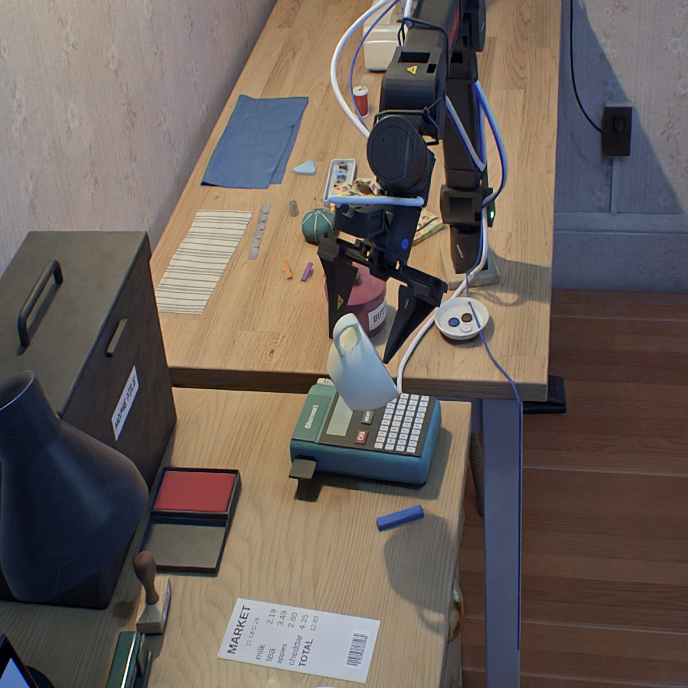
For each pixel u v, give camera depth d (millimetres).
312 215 1889
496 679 1963
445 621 1274
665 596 2275
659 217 2926
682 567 2325
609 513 2457
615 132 2808
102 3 1759
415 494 1424
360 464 1434
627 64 2753
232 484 1450
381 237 1279
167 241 1952
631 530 2414
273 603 1318
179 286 1846
